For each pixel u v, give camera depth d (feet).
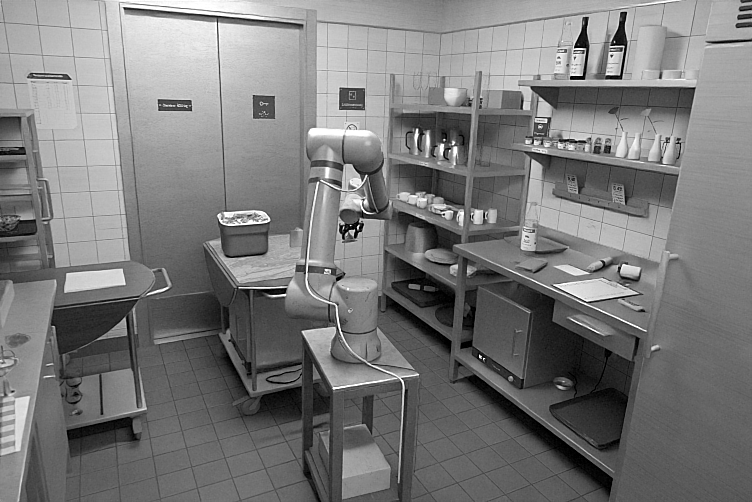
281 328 9.804
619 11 8.581
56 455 6.354
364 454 7.163
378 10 12.045
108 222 10.661
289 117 12.016
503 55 11.062
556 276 8.338
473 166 10.024
